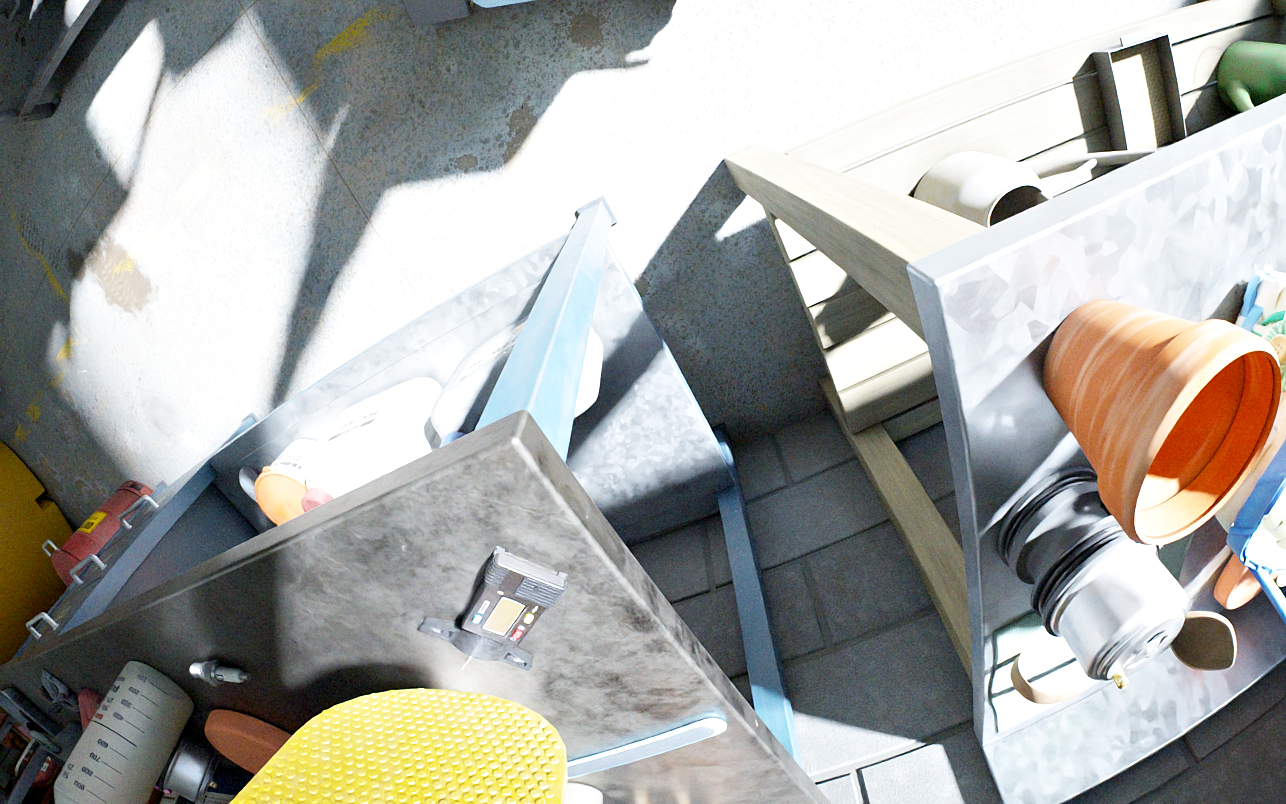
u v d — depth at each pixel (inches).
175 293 43.49
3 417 52.04
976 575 13.21
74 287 42.58
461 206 40.53
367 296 44.11
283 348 46.51
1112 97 24.84
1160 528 7.27
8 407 51.05
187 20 31.12
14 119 28.13
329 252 42.11
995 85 26.62
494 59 35.08
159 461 54.11
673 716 13.91
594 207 38.39
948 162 28.34
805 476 43.12
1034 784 16.39
